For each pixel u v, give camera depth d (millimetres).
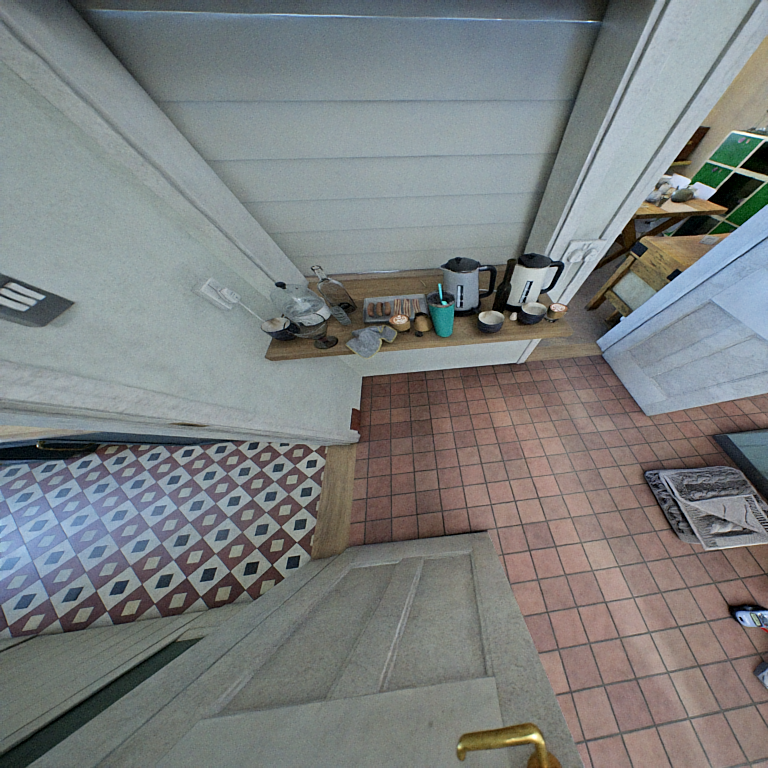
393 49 457
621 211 667
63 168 402
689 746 789
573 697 849
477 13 426
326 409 1131
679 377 1278
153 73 452
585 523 1172
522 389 1654
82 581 1032
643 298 1620
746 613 955
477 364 1748
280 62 456
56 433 718
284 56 450
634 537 1138
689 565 1076
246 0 390
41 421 401
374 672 435
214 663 526
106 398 398
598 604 996
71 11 372
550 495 1247
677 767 766
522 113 570
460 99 532
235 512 1193
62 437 833
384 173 661
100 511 1193
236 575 1047
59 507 1203
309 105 518
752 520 1048
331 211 749
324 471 1315
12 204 344
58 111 390
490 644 474
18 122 363
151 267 506
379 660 460
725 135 2551
